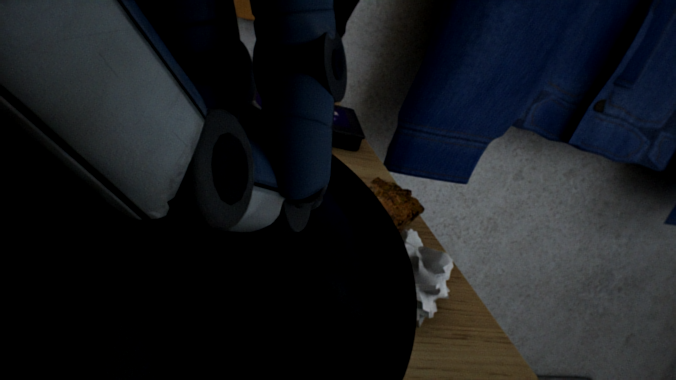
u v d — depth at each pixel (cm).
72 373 11.7
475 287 80.4
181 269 13.9
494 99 58.7
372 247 24.5
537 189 74.7
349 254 20.1
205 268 14.3
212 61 12.6
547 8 55.0
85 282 12.4
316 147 11.7
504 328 85.9
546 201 76.1
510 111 59.5
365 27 58.5
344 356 16.6
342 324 17.3
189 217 9.2
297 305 16.1
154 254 13.6
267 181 11.2
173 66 8.2
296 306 16.0
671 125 67.7
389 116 64.0
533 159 72.2
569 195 76.5
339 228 20.7
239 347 14.1
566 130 65.4
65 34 6.6
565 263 82.5
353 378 18.7
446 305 31.3
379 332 19.7
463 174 62.1
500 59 56.3
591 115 64.0
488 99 58.6
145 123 7.8
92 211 13.0
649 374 100.6
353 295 18.7
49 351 11.6
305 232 18.2
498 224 75.9
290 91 11.8
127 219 9.6
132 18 7.4
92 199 9.4
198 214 9.1
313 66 11.9
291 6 11.6
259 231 13.0
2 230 12.0
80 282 12.4
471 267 78.4
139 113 7.7
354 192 27.0
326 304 17.1
